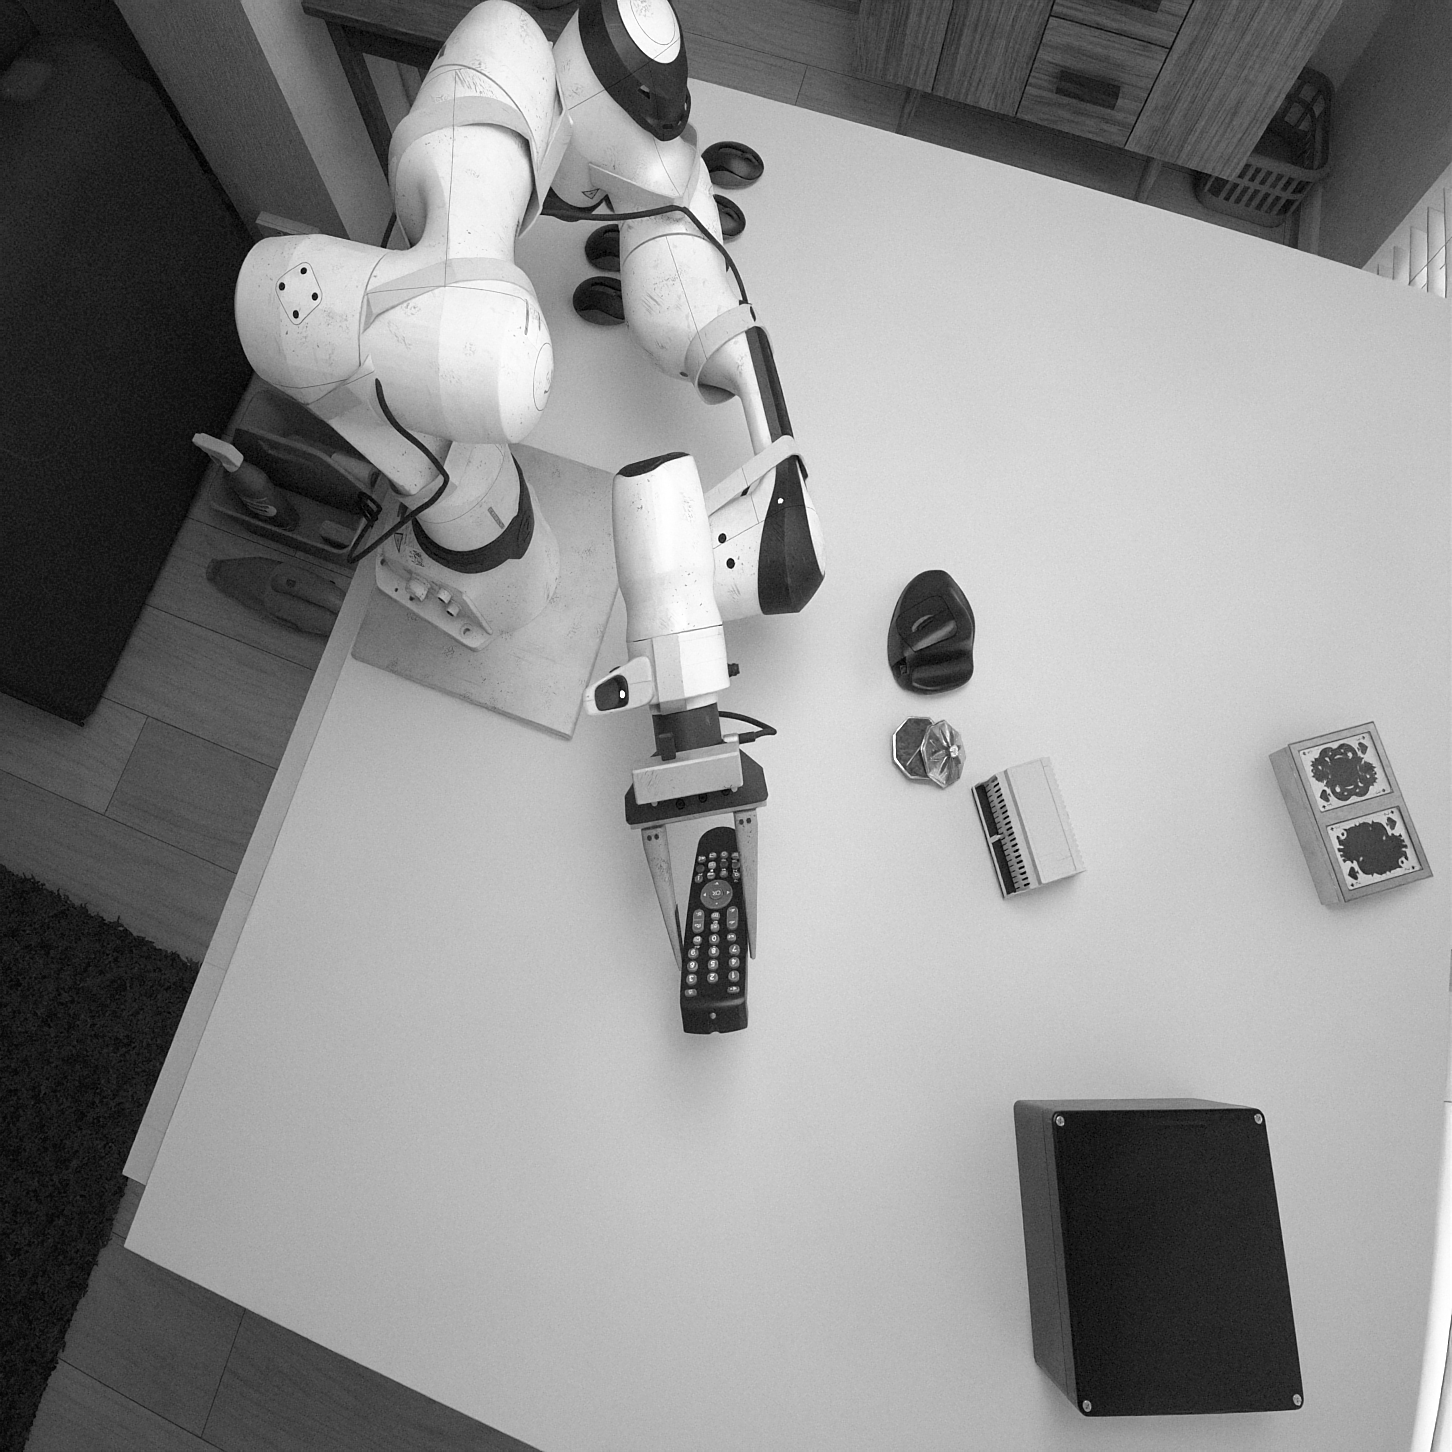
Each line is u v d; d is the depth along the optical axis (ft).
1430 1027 2.646
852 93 6.716
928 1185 2.563
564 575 3.058
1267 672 2.963
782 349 3.348
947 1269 2.503
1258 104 5.143
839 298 3.406
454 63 2.069
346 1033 2.711
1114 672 2.974
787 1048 2.674
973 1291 2.486
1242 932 2.735
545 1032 2.701
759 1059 2.667
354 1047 2.699
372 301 1.836
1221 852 2.803
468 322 1.834
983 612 3.042
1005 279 3.416
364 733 2.971
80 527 4.812
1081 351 3.321
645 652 2.176
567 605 3.027
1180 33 4.978
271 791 2.933
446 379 1.862
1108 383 3.281
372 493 5.418
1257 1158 2.270
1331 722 2.911
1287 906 2.753
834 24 6.916
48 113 4.122
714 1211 2.557
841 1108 2.625
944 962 2.732
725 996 2.206
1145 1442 2.376
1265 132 6.523
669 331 2.461
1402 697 2.929
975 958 2.733
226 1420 4.432
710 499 2.390
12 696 5.002
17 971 4.987
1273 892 2.766
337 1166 2.609
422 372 1.863
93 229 4.415
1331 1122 2.582
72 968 4.962
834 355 3.336
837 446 3.229
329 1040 2.706
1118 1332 2.171
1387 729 2.901
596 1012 2.714
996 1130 2.599
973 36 5.424
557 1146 2.613
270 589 5.308
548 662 2.972
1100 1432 2.385
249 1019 2.728
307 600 5.298
